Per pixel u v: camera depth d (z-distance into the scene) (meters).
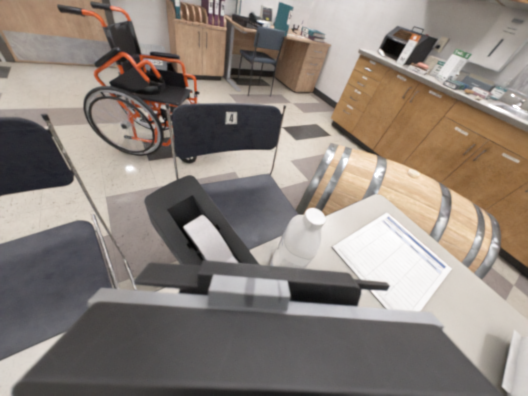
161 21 2.551
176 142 0.818
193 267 0.071
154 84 1.569
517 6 1.660
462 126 1.750
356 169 1.071
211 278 0.063
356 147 2.628
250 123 0.948
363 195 1.023
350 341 0.052
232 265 0.068
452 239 0.959
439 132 1.888
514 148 1.542
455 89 1.744
